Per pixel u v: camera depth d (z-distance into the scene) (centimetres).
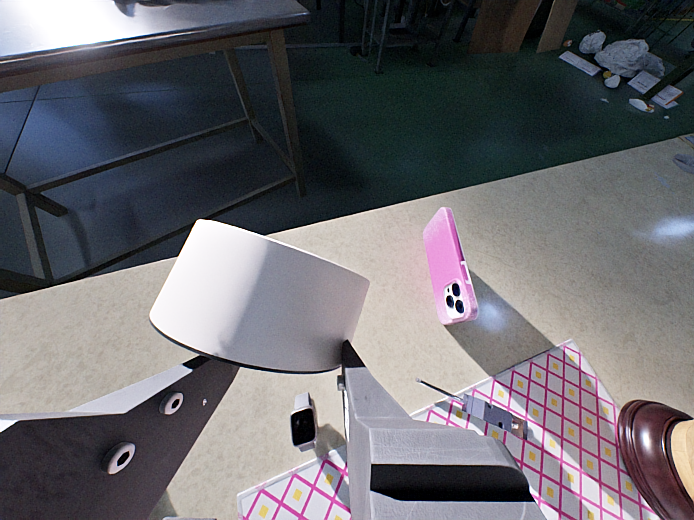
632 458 23.3
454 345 28.0
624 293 34.6
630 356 30.0
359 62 207.0
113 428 5.6
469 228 36.8
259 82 174.4
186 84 162.8
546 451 23.7
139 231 107.8
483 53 248.8
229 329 8.0
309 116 162.6
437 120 179.4
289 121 86.3
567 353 28.9
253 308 8.3
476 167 158.8
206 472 20.2
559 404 26.0
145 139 134.5
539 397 26.1
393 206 37.0
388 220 35.6
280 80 72.7
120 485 5.9
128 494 6.1
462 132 176.0
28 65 38.6
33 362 22.3
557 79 241.8
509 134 182.6
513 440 23.9
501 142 176.2
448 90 203.0
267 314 8.4
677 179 50.6
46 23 42.4
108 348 23.6
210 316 8.1
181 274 9.1
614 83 243.6
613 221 41.7
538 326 30.4
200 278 8.6
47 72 44.3
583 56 282.6
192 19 49.5
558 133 192.3
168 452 7.2
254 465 20.8
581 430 25.0
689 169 51.7
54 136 127.5
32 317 24.0
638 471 22.8
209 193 122.4
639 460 23.0
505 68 238.5
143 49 46.3
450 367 26.7
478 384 26.0
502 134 181.4
